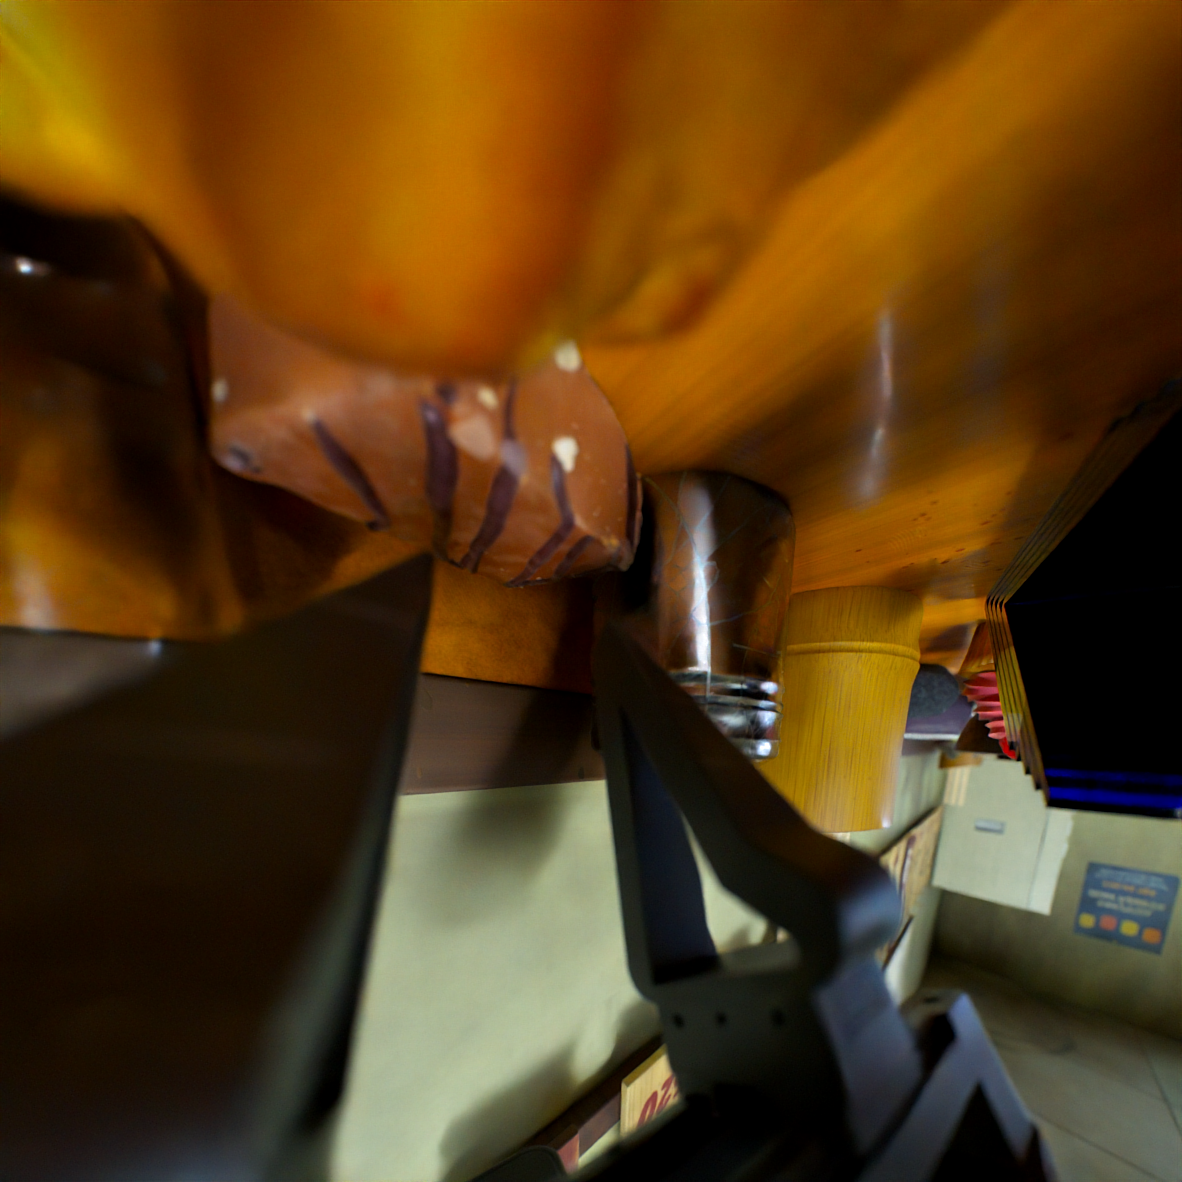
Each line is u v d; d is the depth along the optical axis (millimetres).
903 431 83
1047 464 91
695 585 102
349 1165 145
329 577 106
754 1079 50
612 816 78
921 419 80
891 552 136
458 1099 174
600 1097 233
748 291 58
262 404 54
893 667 173
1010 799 1335
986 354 66
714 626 105
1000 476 96
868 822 186
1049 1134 1292
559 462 69
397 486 69
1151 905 1751
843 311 60
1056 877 1274
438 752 131
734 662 108
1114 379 70
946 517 114
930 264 54
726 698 109
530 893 187
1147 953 1776
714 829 55
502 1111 193
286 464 65
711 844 55
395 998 149
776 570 111
